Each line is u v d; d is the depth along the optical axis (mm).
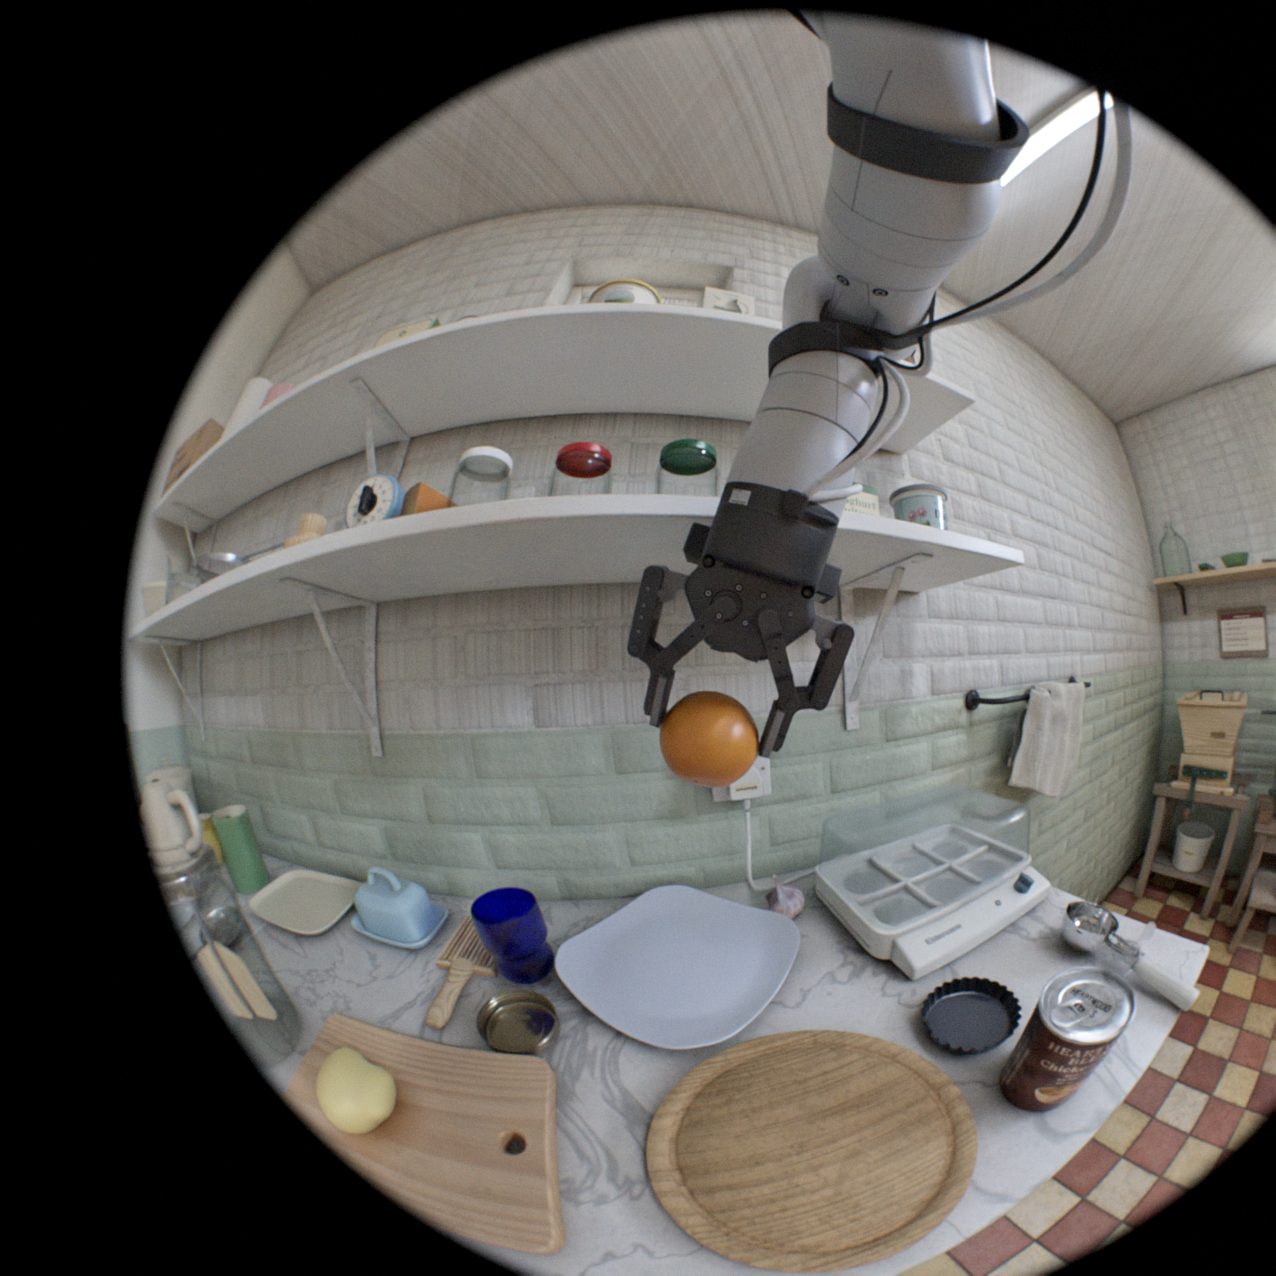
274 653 230
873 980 305
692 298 619
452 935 273
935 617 685
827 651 236
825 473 183
